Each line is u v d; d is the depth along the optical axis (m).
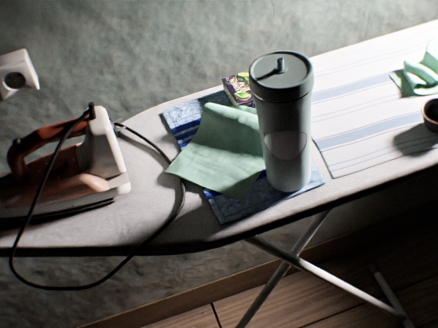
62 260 1.483
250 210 0.925
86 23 1.073
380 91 1.085
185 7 1.115
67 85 1.149
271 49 1.245
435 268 1.796
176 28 1.140
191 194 0.970
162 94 1.236
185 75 1.222
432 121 0.958
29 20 1.033
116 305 1.683
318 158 0.988
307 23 1.229
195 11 1.128
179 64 1.199
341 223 1.760
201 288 1.751
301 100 0.799
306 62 0.812
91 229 0.946
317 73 1.143
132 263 1.577
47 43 1.075
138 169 1.027
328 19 1.238
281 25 1.212
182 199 0.955
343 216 1.739
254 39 1.215
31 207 0.910
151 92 1.224
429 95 1.060
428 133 0.993
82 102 1.187
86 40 1.097
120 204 0.976
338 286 1.401
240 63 1.245
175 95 1.248
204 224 0.923
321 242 1.794
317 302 1.774
